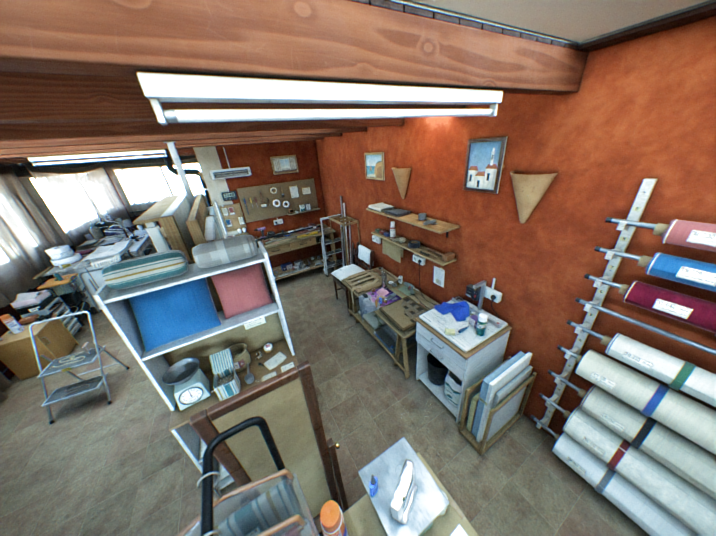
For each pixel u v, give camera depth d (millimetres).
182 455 2056
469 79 886
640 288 1148
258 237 4537
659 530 1310
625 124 1161
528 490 1690
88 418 2428
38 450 2185
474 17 814
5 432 2363
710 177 1003
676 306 1052
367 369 2706
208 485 479
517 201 1624
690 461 1148
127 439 2212
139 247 4565
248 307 1616
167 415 2392
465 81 880
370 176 3181
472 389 1843
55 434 2306
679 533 1269
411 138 2380
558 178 1447
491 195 1836
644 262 1121
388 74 728
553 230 1546
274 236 4172
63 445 2208
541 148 1479
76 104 891
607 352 1314
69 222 4900
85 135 1390
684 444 1187
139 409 2474
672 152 1067
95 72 486
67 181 5199
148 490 1854
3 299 3090
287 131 2538
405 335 2259
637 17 927
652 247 1198
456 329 1960
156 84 504
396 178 2598
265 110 631
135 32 456
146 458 2057
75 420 2419
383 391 2450
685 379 1087
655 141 1098
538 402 1987
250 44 545
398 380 2551
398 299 2789
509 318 2000
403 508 817
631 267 1283
